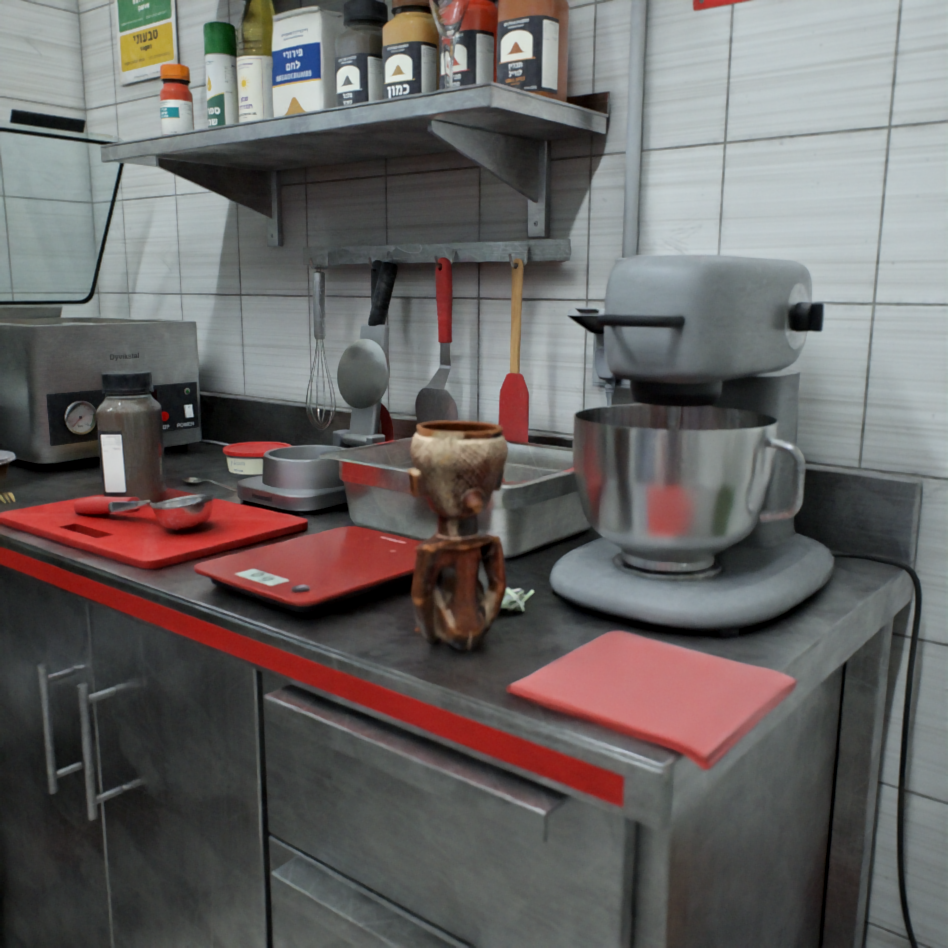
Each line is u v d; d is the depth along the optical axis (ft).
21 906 4.543
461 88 3.640
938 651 3.713
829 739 3.664
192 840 3.463
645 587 2.955
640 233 4.252
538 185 4.506
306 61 4.852
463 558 2.681
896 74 3.505
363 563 3.349
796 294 3.261
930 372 3.581
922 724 3.793
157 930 3.729
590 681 2.481
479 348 4.928
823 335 3.811
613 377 4.200
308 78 4.864
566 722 2.291
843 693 3.710
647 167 4.184
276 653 2.909
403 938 2.682
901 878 3.743
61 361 5.279
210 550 3.693
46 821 4.226
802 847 3.563
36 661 4.053
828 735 3.647
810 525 3.865
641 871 2.305
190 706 3.338
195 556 3.640
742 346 2.965
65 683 3.914
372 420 4.853
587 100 4.257
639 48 4.051
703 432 2.777
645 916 2.318
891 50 3.503
